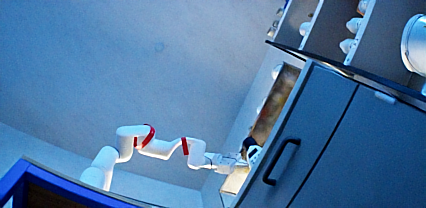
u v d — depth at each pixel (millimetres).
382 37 933
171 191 3049
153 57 2626
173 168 3117
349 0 1275
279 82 1470
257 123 1533
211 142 3090
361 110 430
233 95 2939
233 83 2891
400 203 286
